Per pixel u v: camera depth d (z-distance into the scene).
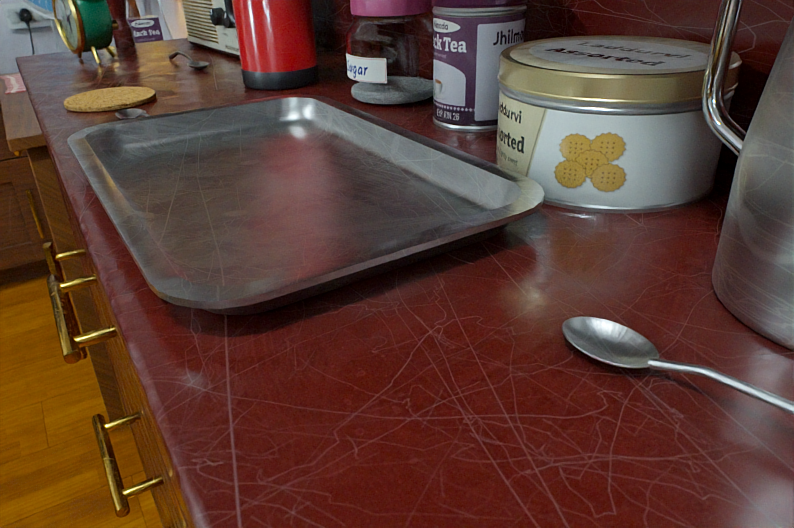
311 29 0.757
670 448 0.221
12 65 2.368
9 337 1.859
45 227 2.090
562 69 0.386
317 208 0.424
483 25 0.533
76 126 0.640
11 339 1.849
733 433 0.226
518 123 0.418
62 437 1.474
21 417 1.541
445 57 0.560
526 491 0.206
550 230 0.382
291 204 0.432
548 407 0.242
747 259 0.276
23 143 1.145
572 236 0.373
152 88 0.791
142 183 0.479
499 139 0.452
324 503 0.205
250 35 0.734
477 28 0.535
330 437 0.231
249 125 0.603
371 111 0.655
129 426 1.357
